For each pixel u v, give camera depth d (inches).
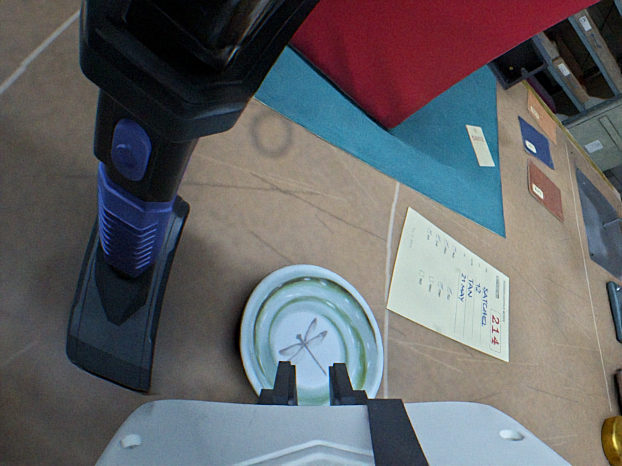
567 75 94.02
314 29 8.07
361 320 8.31
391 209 11.38
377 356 8.21
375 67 9.80
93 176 2.26
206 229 5.26
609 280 29.72
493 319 14.64
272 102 7.54
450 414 3.15
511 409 13.58
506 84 22.87
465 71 10.80
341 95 10.22
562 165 28.73
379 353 8.26
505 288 16.22
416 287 11.35
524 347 16.02
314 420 2.29
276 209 7.29
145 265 2.57
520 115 24.27
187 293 4.50
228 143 6.10
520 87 25.87
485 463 2.45
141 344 2.73
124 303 2.39
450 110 16.45
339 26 8.30
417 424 2.78
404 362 9.87
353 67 9.51
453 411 3.23
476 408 3.44
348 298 8.11
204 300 4.88
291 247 7.50
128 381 2.34
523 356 15.69
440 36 9.59
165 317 3.83
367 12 8.27
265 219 6.92
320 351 7.17
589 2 9.75
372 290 9.68
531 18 9.82
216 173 5.69
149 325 2.99
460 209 15.03
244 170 6.51
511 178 20.29
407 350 10.15
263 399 3.42
